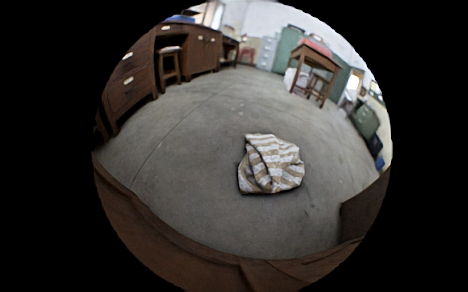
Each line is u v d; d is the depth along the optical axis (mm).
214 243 180
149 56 275
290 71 1308
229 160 353
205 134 414
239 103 637
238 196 279
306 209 265
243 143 413
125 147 283
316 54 577
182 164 312
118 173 195
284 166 313
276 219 243
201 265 58
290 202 281
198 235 186
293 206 272
